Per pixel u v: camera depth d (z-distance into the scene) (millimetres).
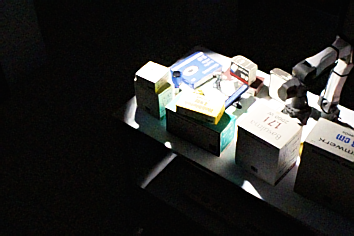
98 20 4371
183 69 2594
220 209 2610
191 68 2597
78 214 2945
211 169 2167
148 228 2860
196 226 2605
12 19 3543
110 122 3476
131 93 3682
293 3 4304
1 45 3562
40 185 3107
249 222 2548
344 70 2121
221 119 2168
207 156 2220
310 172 1942
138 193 3037
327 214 1985
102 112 3550
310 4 4219
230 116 2179
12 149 3329
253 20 4289
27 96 3698
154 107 2357
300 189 2037
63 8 4526
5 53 3620
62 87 3756
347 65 2100
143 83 2294
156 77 2264
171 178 2806
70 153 3286
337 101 2232
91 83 3777
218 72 2476
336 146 1836
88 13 4454
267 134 1979
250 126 2013
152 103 2350
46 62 3977
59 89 3741
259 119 2040
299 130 1998
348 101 3542
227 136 2186
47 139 3382
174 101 2259
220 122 2155
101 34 4221
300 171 1973
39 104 3632
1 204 3015
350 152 1814
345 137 1866
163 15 4391
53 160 3248
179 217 2906
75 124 3474
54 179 3136
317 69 1987
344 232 1925
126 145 2555
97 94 3687
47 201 3019
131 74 3836
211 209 2612
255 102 2455
